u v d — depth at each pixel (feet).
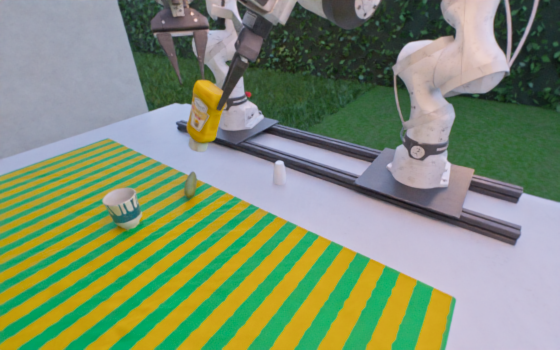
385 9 15.396
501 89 14.158
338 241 2.426
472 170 3.055
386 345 1.698
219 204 2.893
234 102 3.933
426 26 14.957
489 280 2.066
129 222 2.528
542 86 13.425
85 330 1.816
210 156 3.781
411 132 2.674
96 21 7.811
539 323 1.792
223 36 3.541
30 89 7.098
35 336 1.790
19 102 7.000
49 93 7.432
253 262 2.251
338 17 1.583
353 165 3.500
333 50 18.370
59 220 2.736
